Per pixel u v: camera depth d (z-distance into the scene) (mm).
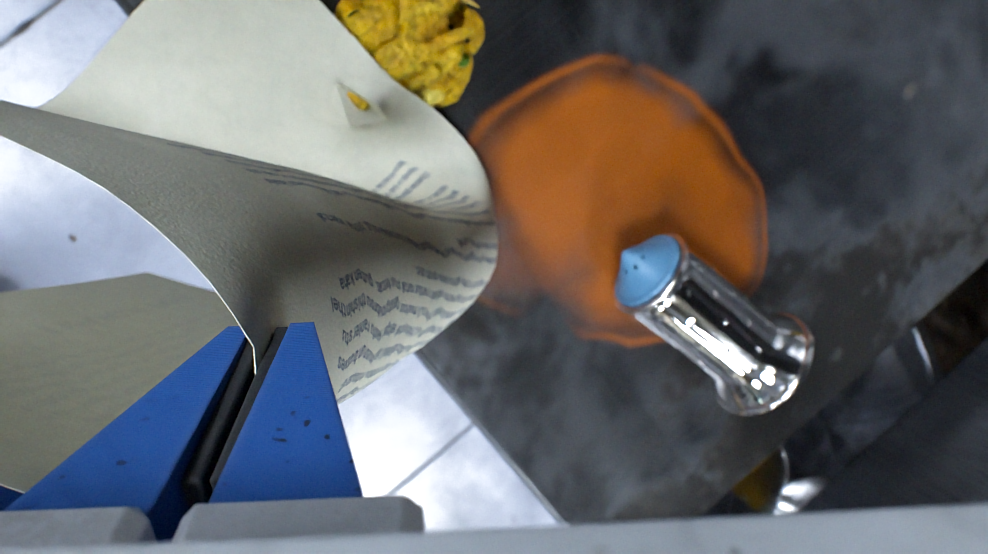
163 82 263
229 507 68
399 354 180
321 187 168
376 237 164
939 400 442
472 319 330
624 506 394
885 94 373
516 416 353
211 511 67
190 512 68
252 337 96
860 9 352
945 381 449
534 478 368
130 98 264
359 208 172
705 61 332
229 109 268
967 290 1038
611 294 351
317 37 255
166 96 264
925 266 418
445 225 230
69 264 829
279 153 274
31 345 178
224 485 74
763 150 357
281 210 133
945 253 421
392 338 166
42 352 175
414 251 186
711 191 353
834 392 423
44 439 124
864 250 399
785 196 370
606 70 317
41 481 76
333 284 132
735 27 332
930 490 408
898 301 419
